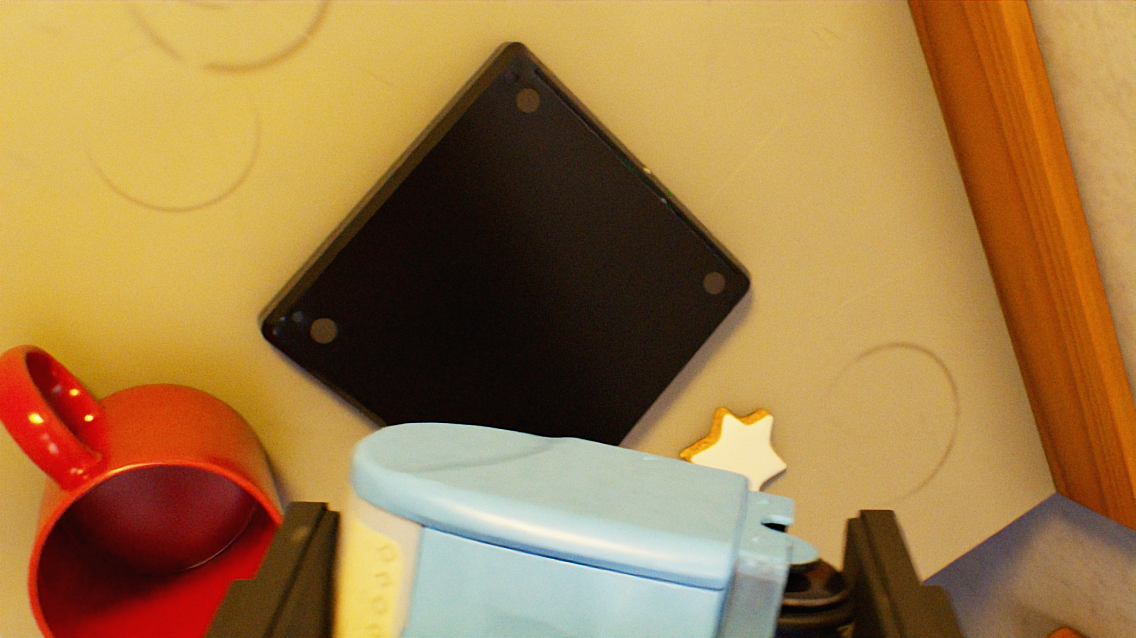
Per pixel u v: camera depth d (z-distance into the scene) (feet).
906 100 1.913
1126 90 1.621
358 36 1.551
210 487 1.584
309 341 1.544
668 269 1.732
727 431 1.873
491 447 0.634
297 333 1.535
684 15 1.729
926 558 2.135
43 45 1.404
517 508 0.548
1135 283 1.809
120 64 1.443
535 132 1.608
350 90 1.562
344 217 1.593
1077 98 1.717
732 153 1.808
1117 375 1.919
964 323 2.057
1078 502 2.174
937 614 0.595
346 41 1.546
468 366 1.640
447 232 1.588
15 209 1.429
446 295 1.606
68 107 1.430
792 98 1.829
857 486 2.038
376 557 0.571
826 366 1.959
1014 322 2.063
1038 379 2.086
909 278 1.990
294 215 1.566
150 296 1.514
